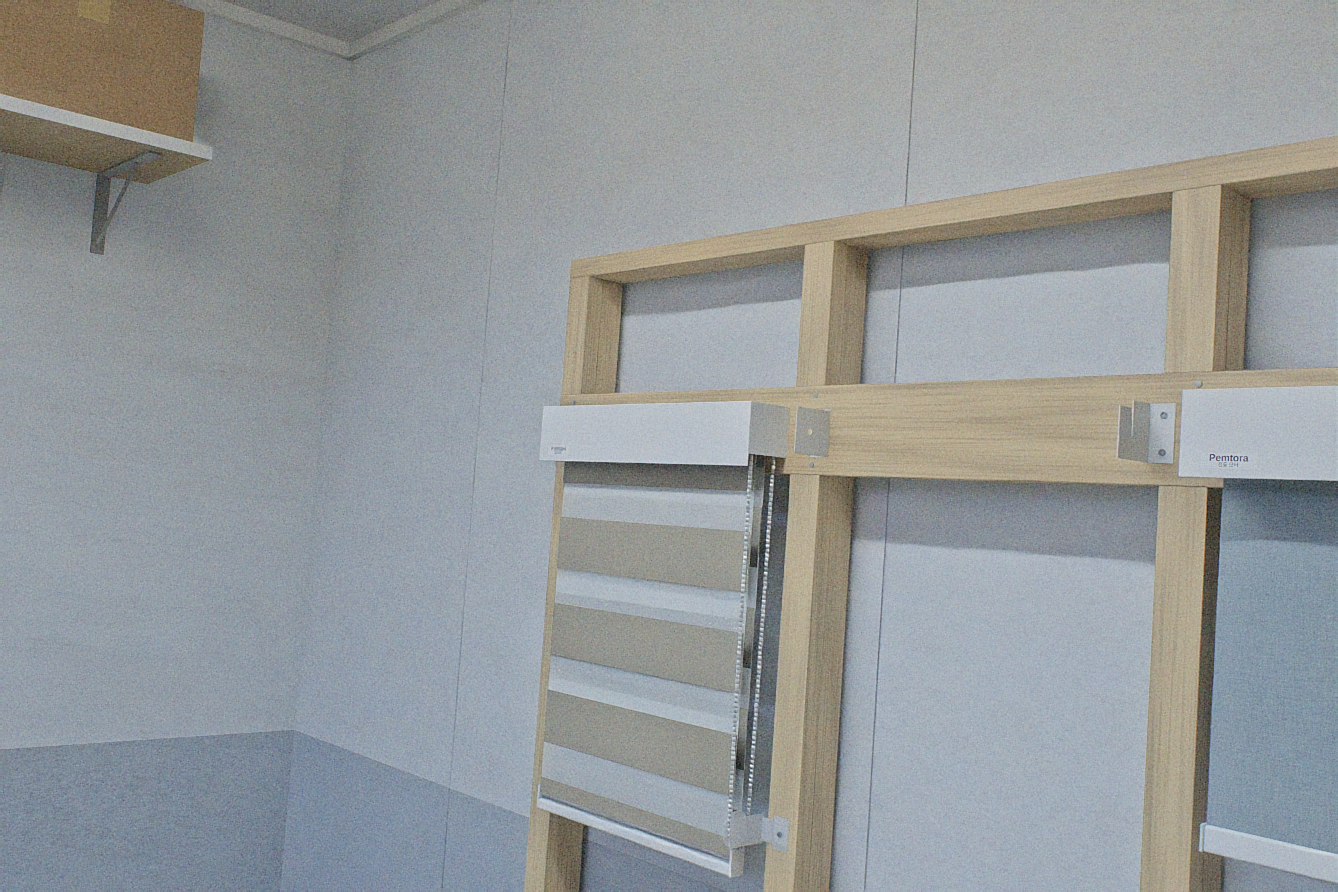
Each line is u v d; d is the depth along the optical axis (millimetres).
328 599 2590
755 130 1803
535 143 2197
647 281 1946
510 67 2276
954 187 1542
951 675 1483
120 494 2408
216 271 2531
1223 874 1235
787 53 1770
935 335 1543
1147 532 1323
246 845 2579
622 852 1872
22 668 2293
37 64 2038
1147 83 1368
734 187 1824
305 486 2662
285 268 2630
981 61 1529
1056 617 1391
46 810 2322
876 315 1612
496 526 2180
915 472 1448
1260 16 1284
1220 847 1135
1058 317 1422
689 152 1902
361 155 2657
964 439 1404
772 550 1707
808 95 1733
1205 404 1136
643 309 1947
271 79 2607
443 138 2422
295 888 2583
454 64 2417
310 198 2666
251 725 2585
